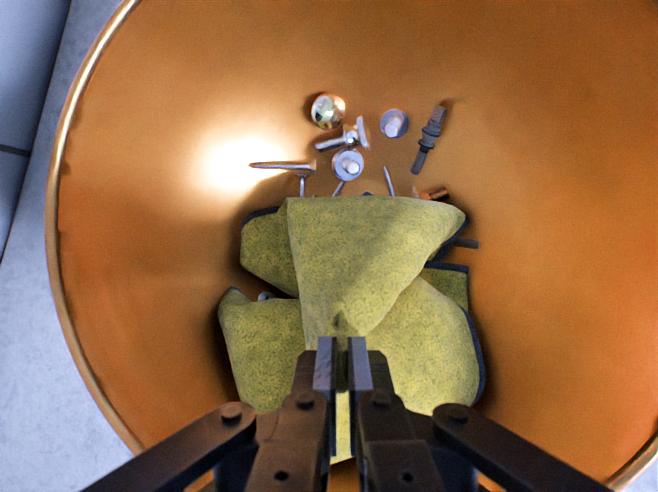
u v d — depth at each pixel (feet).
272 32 0.612
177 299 0.659
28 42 0.800
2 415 0.890
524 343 0.625
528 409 0.568
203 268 0.704
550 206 0.628
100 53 0.499
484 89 0.634
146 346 0.594
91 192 0.555
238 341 0.613
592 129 0.550
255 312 0.623
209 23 0.564
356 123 0.700
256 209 0.760
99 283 0.564
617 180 0.540
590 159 0.565
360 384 0.368
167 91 0.592
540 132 0.611
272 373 0.594
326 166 0.773
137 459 0.277
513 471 0.259
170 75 0.582
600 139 0.546
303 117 0.725
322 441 0.292
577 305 0.583
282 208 0.700
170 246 0.665
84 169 0.541
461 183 0.722
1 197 0.850
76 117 0.513
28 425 0.883
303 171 0.771
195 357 0.641
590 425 0.502
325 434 0.315
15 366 0.882
